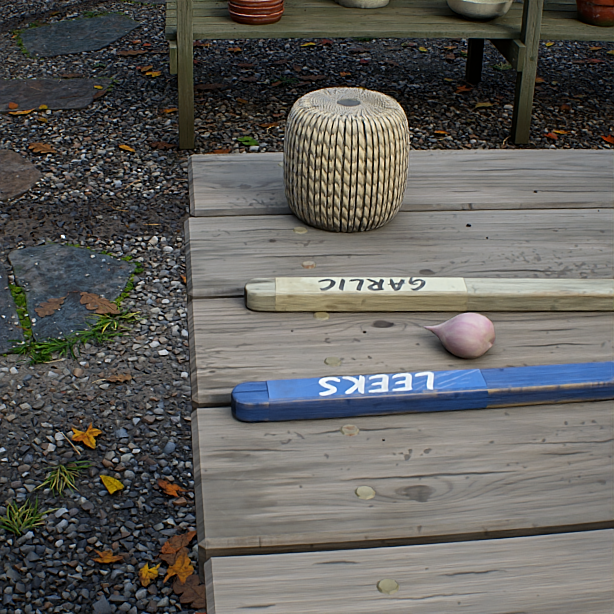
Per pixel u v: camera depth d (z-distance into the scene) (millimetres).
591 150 809
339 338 576
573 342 578
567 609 411
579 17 3042
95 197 2660
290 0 3123
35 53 3631
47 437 1847
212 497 465
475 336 552
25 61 3563
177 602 1542
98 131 3051
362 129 644
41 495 1728
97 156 2889
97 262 2375
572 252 666
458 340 553
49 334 2121
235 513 457
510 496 470
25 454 1815
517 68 2900
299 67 3539
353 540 449
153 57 3615
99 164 2848
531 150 804
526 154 797
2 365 2036
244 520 453
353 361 557
